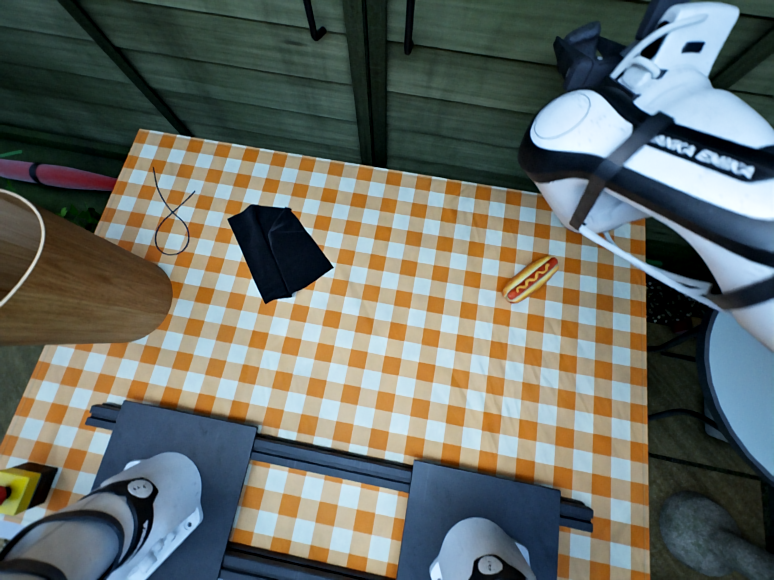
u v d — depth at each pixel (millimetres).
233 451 595
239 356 682
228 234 750
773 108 609
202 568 551
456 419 649
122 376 673
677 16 292
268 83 787
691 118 282
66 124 1186
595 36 446
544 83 641
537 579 544
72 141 1161
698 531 1176
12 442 644
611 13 507
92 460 635
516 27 549
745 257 200
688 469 1305
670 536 1217
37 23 751
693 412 1001
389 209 763
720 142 213
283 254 731
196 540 561
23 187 1184
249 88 812
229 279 723
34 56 862
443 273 723
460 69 648
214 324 699
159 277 682
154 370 676
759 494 1282
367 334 691
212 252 739
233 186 780
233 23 651
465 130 800
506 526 563
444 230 749
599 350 680
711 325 748
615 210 331
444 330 692
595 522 604
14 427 651
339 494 617
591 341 685
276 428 647
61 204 1167
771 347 225
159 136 816
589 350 680
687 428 1342
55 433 647
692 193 216
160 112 959
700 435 1335
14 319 420
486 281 718
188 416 610
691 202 214
